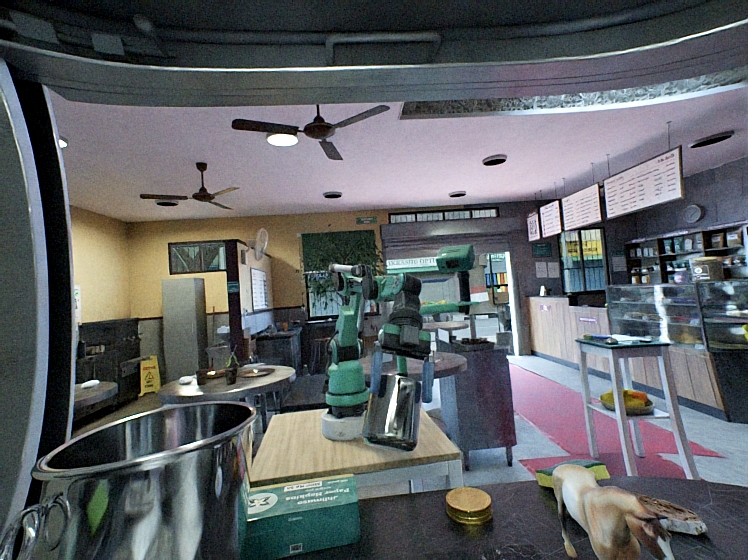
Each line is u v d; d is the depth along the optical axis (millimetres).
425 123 3841
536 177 6168
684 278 4498
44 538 434
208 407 615
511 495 745
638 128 4489
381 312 7542
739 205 6316
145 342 7183
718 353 4086
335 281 951
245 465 508
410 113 3774
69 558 423
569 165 5657
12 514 525
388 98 646
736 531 701
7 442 522
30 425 525
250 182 5337
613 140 4781
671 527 669
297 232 7499
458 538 633
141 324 7193
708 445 3525
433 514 699
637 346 2850
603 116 4044
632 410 2908
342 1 537
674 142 5139
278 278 7428
